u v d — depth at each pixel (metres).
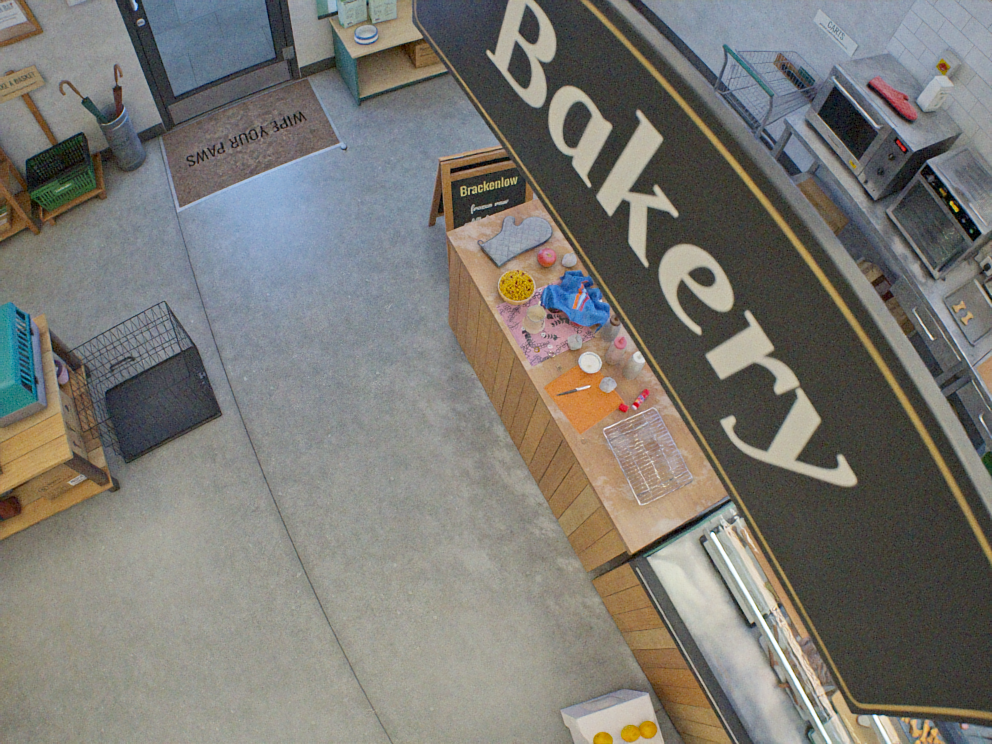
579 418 2.370
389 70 4.137
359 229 3.677
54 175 3.480
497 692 2.756
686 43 4.526
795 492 0.479
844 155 3.021
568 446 2.338
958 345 2.694
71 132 3.397
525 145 0.666
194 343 3.261
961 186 2.532
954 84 2.707
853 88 2.758
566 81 0.537
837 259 0.354
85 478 2.783
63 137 3.386
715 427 0.556
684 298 0.521
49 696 2.450
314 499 3.040
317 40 3.943
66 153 3.422
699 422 0.578
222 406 3.176
